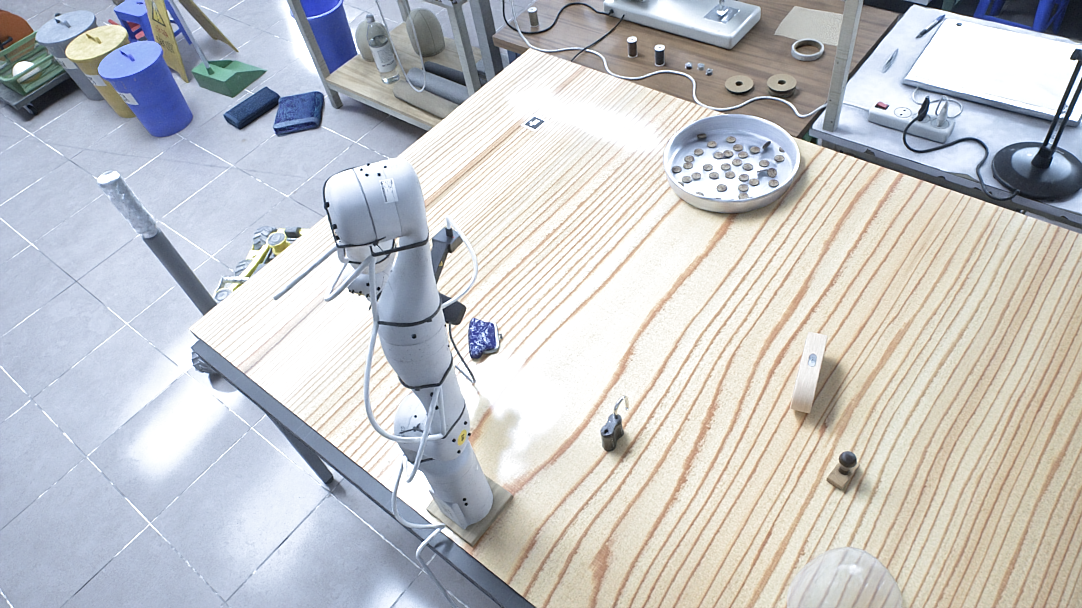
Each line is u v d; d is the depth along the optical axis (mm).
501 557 1343
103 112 4027
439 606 2134
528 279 1745
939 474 1323
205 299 2497
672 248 1741
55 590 2334
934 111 1942
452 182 1996
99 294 3143
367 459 1507
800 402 1387
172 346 2901
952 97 1965
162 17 3911
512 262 1786
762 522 1315
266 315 1792
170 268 2357
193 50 4304
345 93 3566
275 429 2591
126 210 2160
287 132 3657
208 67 3892
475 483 1291
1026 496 1279
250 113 3729
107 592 2305
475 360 1622
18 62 4297
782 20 2356
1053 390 1391
